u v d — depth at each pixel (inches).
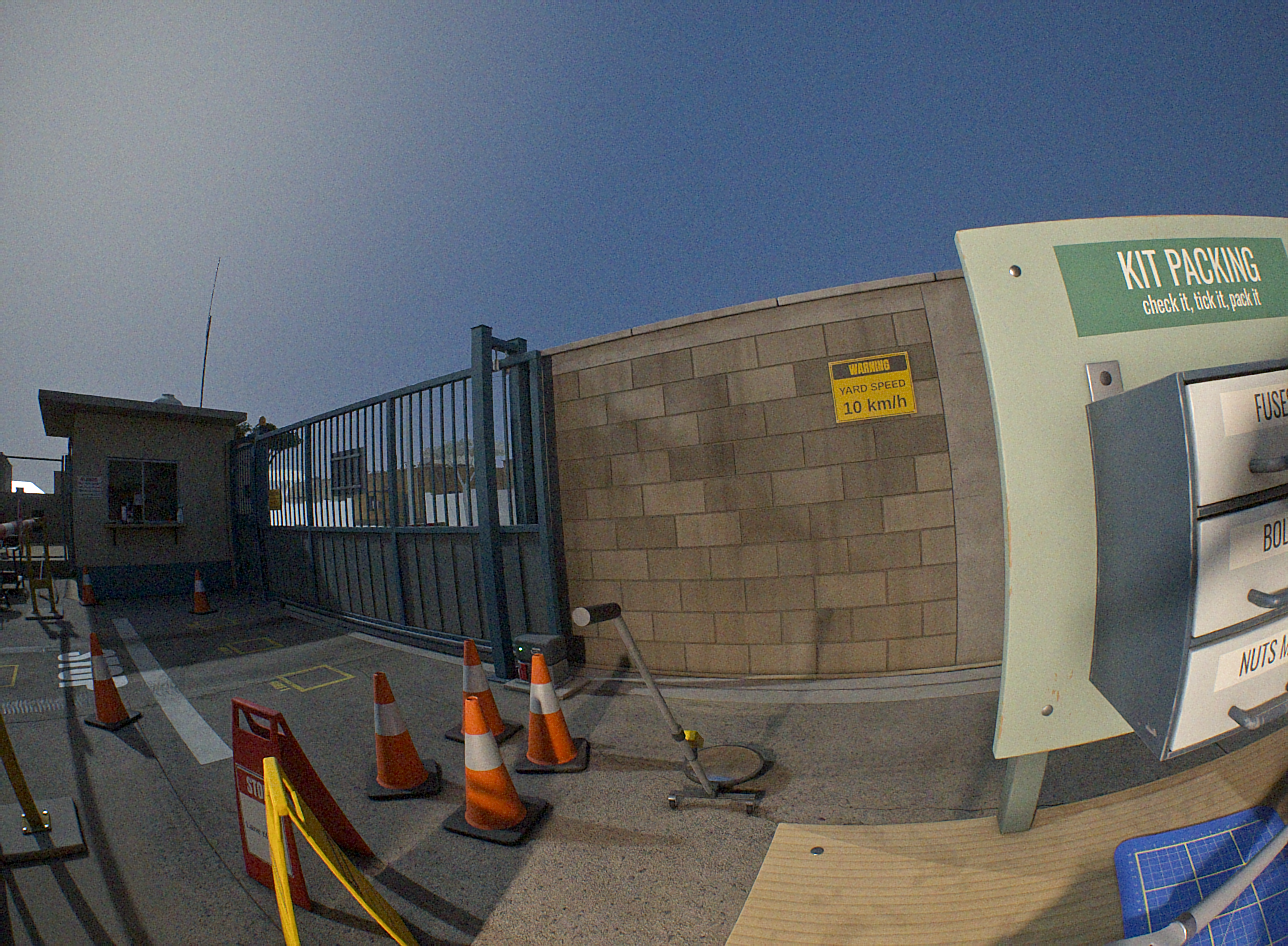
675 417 119.98
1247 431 4.86
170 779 42.65
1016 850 9.34
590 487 128.60
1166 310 9.28
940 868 10.05
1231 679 4.37
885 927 8.27
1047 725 10.16
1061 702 10.08
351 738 74.48
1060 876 7.19
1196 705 4.77
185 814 36.15
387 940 27.45
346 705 90.09
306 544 174.78
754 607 108.55
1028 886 7.51
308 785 39.76
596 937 32.07
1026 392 11.56
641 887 40.26
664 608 117.82
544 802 58.21
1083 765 39.70
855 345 102.93
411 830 48.89
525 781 65.42
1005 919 6.67
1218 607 4.92
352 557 158.57
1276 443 4.39
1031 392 11.49
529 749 72.46
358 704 91.60
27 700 39.14
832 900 10.11
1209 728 4.42
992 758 50.94
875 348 100.99
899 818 44.93
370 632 156.08
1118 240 10.03
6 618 73.47
